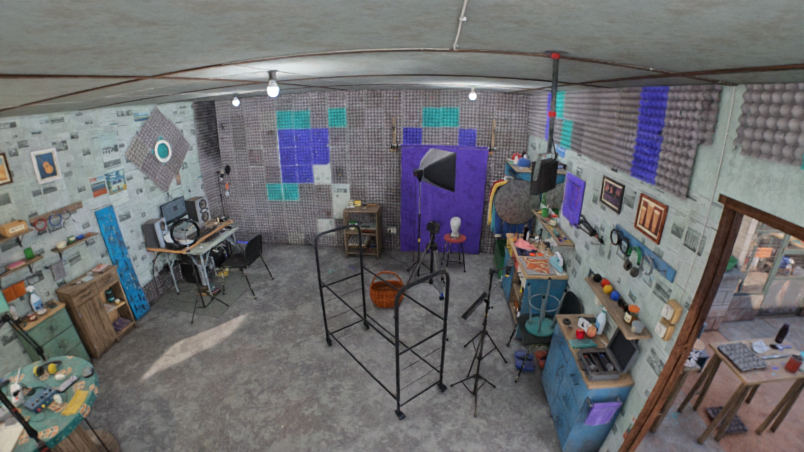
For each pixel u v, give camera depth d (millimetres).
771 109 891
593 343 2186
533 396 2689
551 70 1640
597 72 1491
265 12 623
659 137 1654
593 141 2562
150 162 3740
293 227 5675
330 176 5328
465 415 2539
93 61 782
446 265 4854
